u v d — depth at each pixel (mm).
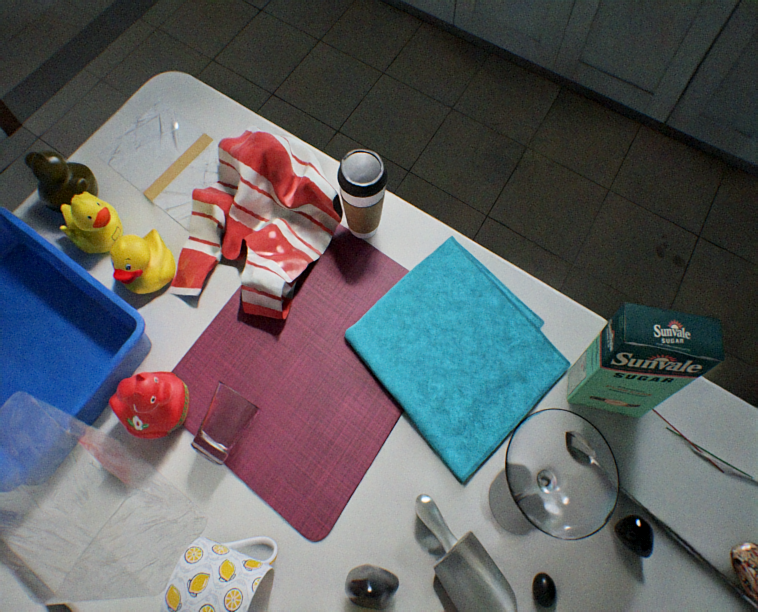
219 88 1871
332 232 714
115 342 665
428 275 686
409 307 669
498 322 660
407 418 622
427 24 1987
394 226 733
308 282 697
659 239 1579
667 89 1559
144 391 552
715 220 1603
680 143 1728
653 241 1577
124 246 637
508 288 690
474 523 573
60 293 695
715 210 1618
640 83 1603
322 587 550
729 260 1545
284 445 609
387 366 636
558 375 635
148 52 1954
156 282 680
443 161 1716
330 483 591
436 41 1948
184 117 824
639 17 1469
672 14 1415
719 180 1664
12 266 713
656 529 567
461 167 1704
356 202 647
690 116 1577
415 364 637
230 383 641
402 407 619
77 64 1934
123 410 590
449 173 1695
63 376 647
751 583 533
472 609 535
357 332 652
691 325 473
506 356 641
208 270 693
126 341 604
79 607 547
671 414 618
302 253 696
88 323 676
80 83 1894
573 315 672
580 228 1601
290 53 1937
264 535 572
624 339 472
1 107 1729
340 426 617
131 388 549
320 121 1799
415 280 682
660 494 581
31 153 702
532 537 566
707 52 1442
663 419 612
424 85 1857
